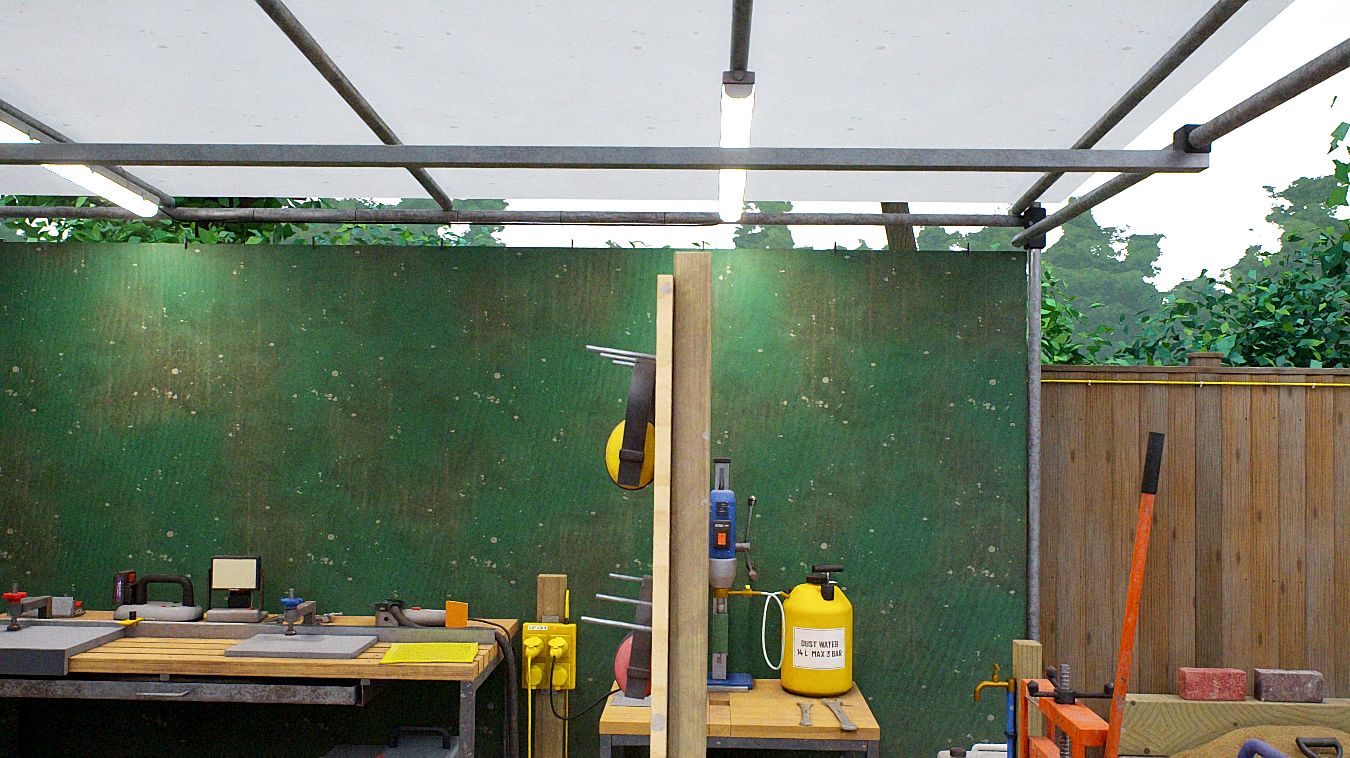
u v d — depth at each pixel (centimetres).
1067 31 275.4
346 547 425.8
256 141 370.2
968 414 419.4
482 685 422.5
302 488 426.9
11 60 304.7
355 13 271.0
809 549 420.2
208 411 429.5
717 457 422.4
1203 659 423.1
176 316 431.1
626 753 419.5
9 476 430.8
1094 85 309.5
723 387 423.1
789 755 417.5
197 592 427.2
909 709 416.5
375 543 425.8
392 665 338.9
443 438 426.0
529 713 382.1
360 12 270.4
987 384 419.6
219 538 427.8
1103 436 427.4
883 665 417.4
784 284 423.5
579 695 420.8
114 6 269.9
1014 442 418.5
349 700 339.5
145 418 430.1
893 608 418.0
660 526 127.8
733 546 376.2
